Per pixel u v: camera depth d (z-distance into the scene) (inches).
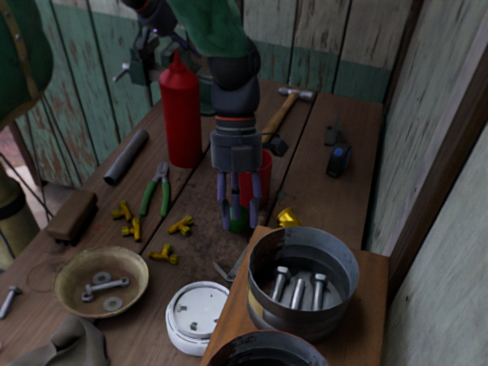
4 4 24.71
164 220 32.43
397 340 15.68
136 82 43.26
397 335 15.88
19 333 25.14
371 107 46.92
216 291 26.47
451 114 16.15
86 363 23.66
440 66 21.04
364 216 34.92
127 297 27.33
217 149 24.85
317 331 14.52
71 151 73.87
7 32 25.33
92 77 61.61
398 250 17.30
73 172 77.76
